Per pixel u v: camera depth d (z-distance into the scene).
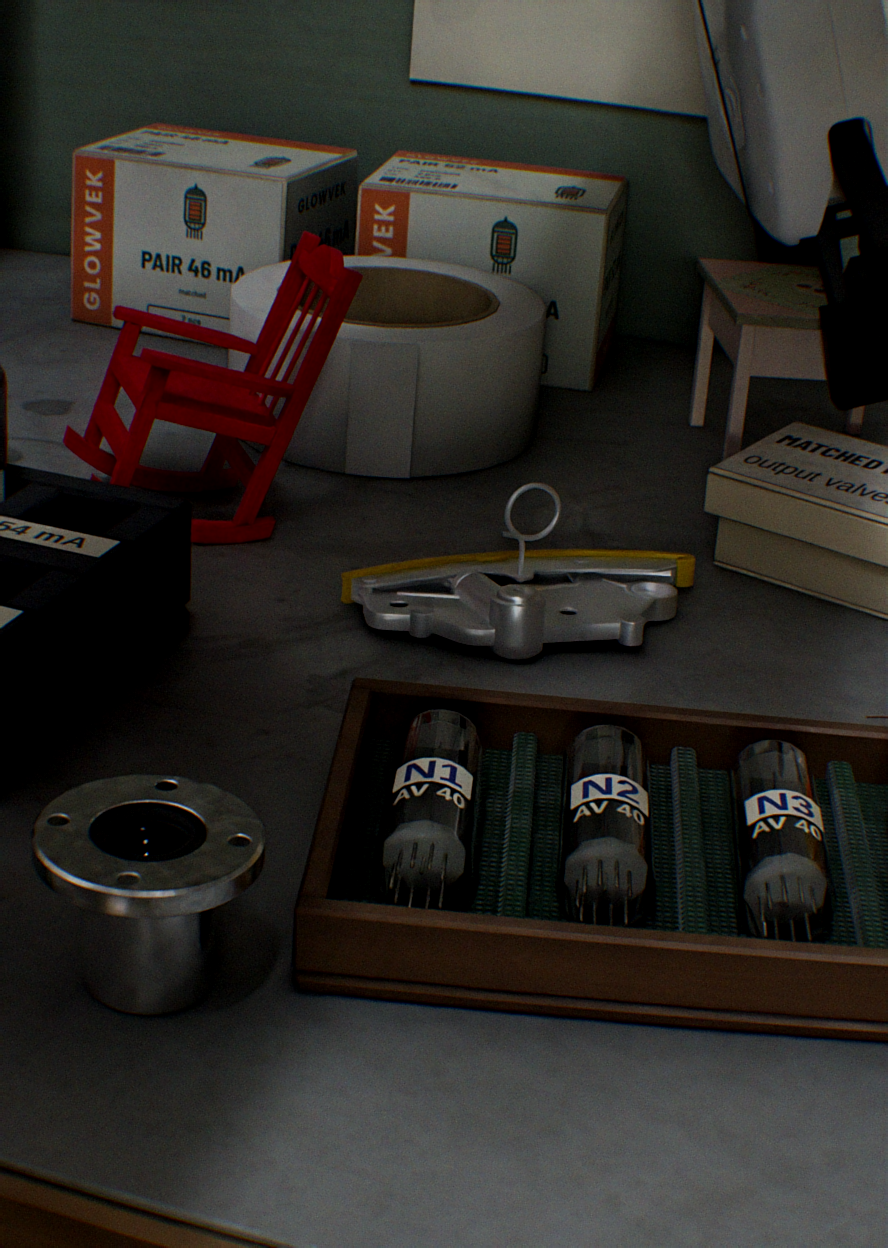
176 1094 0.392
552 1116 0.394
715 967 0.415
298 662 0.570
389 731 0.515
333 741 0.529
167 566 0.556
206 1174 0.370
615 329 0.893
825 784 0.509
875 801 0.503
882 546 0.612
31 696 0.495
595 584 0.617
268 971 0.433
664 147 0.854
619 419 0.781
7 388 0.768
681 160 0.854
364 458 0.701
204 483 0.680
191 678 0.556
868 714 0.565
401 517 0.673
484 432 0.712
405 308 0.776
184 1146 0.377
